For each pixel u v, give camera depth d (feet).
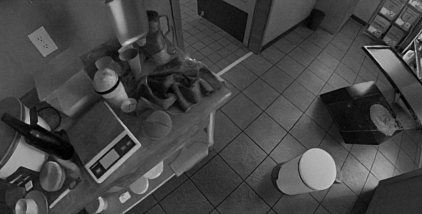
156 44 2.440
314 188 2.663
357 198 3.545
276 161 4.317
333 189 3.776
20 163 1.144
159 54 2.580
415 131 4.556
